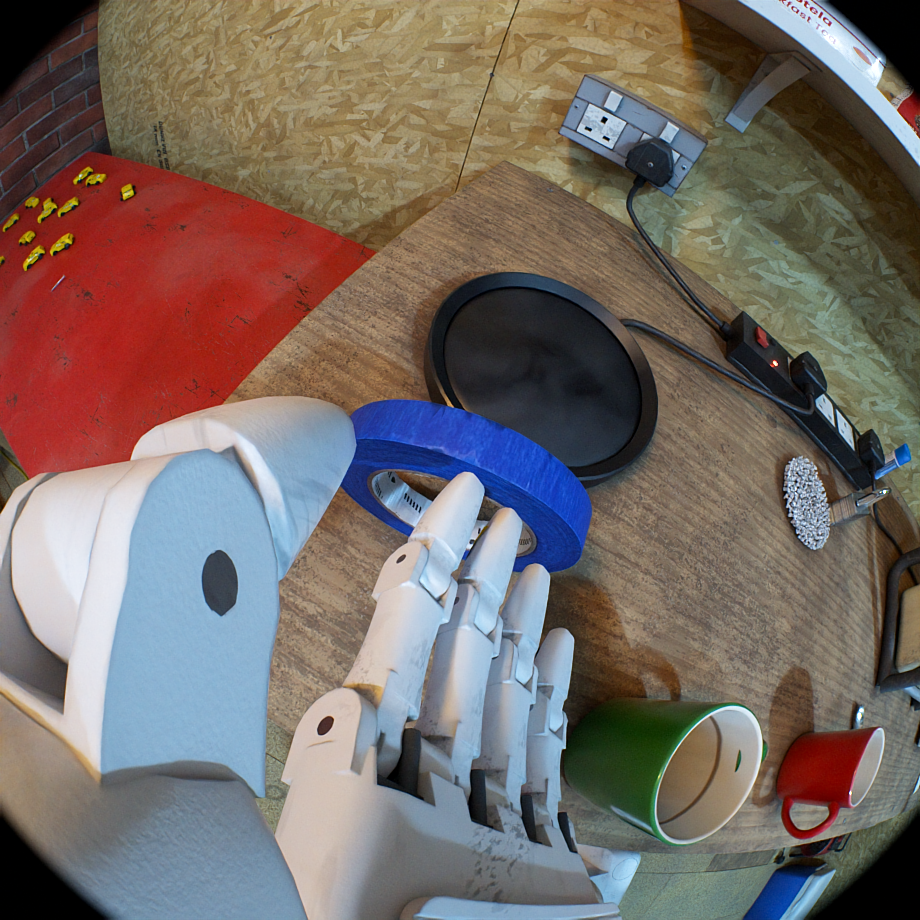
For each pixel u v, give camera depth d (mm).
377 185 585
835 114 180
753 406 375
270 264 539
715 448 333
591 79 295
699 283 444
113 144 677
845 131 187
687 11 186
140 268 488
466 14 294
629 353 326
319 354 279
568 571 257
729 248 407
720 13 143
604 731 186
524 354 298
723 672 250
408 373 288
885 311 306
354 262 572
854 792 139
